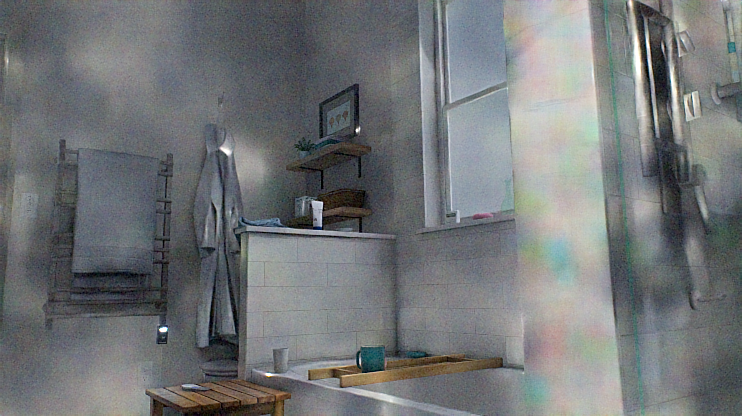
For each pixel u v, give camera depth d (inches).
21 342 99.88
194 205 120.28
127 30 118.77
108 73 115.24
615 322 30.68
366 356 70.83
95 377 105.98
